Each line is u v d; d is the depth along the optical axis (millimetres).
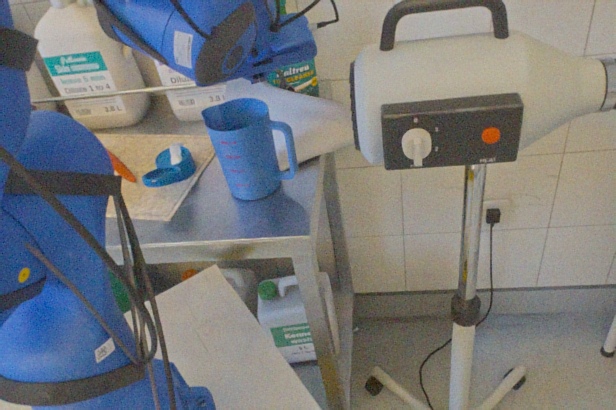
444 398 1477
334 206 1327
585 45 1078
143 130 1103
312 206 828
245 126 875
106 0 573
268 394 627
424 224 1444
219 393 637
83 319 438
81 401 442
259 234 795
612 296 1580
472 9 1046
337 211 1338
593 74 611
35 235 373
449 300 1651
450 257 1523
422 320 1691
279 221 812
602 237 1426
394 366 1578
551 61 598
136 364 491
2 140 296
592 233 1419
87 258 429
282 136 946
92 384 448
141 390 507
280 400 618
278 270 1620
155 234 832
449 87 595
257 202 857
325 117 928
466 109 573
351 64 656
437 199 1380
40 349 428
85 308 438
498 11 584
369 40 1105
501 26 595
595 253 1468
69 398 435
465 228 804
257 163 815
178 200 886
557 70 597
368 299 1678
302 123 935
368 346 1645
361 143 653
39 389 427
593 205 1354
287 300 1282
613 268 1502
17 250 357
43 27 998
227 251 811
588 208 1362
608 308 1617
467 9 1046
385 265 1566
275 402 617
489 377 1506
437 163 622
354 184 1368
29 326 435
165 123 1113
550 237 1440
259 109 843
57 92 1249
